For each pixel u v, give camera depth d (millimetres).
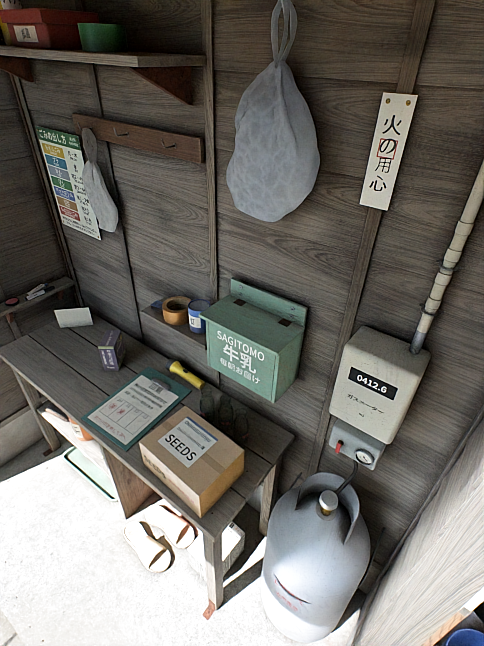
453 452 939
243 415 1360
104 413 1344
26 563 1585
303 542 1073
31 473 1911
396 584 895
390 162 713
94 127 1174
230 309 1091
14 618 1436
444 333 817
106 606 1472
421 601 808
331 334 1013
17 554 1612
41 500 1801
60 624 1424
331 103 741
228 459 1080
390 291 850
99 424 1305
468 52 583
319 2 674
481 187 627
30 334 1703
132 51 974
